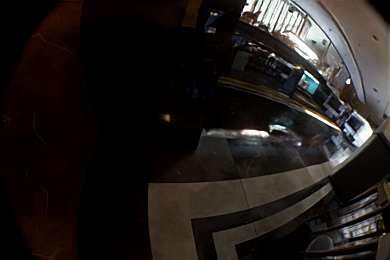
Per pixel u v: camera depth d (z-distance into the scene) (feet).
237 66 4.432
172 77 0.898
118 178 1.172
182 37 0.623
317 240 1.003
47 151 0.272
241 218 1.265
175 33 0.582
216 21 0.544
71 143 0.563
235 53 3.905
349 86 7.711
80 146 0.701
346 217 1.402
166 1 0.326
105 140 1.180
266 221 1.278
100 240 0.577
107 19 0.260
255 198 1.504
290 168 2.109
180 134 1.489
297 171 2.106
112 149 1.396
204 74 0.936
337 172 2.072
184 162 1.634
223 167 1.745
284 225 1.255
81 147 0.717
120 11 0.259
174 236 0.948
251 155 2.064
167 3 0.344
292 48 3.799
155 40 0.587
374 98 4.371
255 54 3.965
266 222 1.268
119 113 1.024
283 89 5.723
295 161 2.313
